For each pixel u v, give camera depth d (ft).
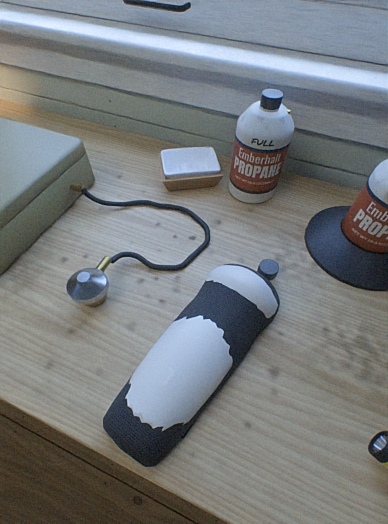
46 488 3.400
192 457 1.145
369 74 1.604
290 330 1.457
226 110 2.041
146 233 1.820
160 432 1.078
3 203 1.478
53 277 1.623
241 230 1.843
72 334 1.432
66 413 1.230
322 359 1.375
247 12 1.739
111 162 2.234
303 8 1.628
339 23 1.617
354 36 1.633
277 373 1.335
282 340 1.426
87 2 2.046
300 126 1.927
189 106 2.184
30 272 1.641
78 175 1.888
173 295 1.565
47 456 3.581
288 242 1.790
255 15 1.735
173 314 1.501
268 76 1.671
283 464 1.135
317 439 1.185
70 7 2.117
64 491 3.386
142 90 2.176
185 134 2.384
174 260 1.701
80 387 1.290
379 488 1.095
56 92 2.576
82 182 1.947
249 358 1.373
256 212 1.938
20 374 1.319
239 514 1.047
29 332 1.435
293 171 2.256
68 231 1.822
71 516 3.259
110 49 1.913
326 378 1.325
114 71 2.148
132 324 1.466
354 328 1.467
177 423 1.112
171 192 2.043
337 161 2.063
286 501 1.070
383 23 1.549
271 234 1.827
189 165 2.088
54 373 1.324
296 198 2.022
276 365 1.356
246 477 1.110
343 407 1.255
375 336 1.444
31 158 1.696
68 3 2.101
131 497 3.361
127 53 1.890
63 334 1.432
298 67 1.647
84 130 2.488
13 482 3.429
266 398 1.273
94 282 1.402
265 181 1.815
